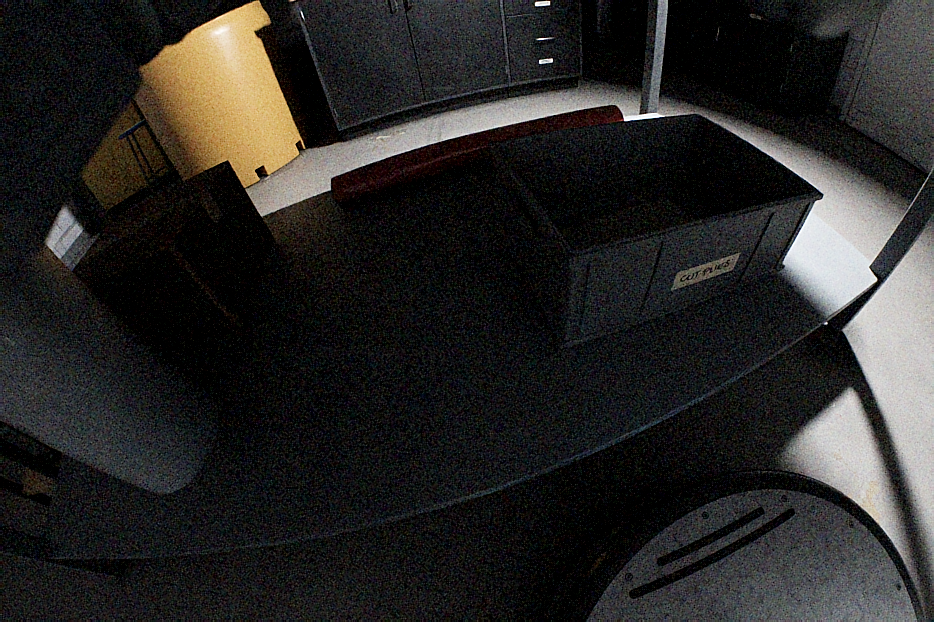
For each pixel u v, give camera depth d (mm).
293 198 1517
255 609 470
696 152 679
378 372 554
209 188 603
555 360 525
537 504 577
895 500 381
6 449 358
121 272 461
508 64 1808
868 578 198
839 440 506
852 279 517
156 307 539
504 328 578
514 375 518
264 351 617
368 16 1413
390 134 1850
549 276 488
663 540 306
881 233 862
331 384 550
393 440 474
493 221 774
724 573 265
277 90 1645
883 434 475
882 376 556
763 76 1566
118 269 455
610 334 540
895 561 194
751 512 298
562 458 426
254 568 526
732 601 243
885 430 478
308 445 480
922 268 720
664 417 440
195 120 1384
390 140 1783
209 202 598
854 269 532
